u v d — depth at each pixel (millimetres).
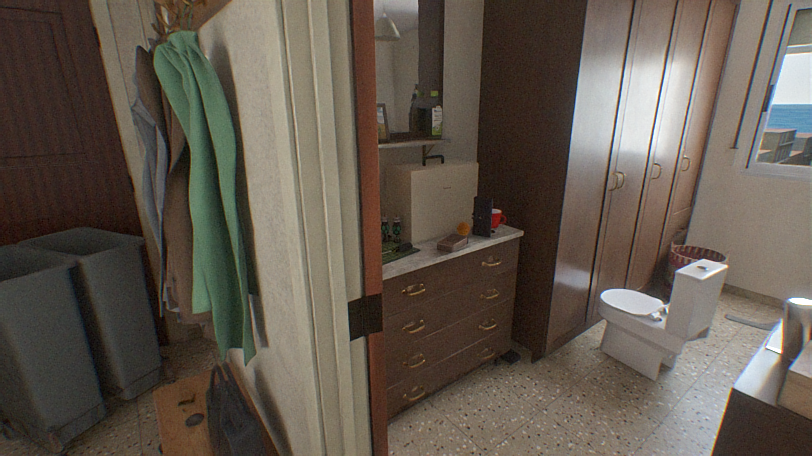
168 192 974
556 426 1821
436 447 1711
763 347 1684
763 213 2845
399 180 1749
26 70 1781
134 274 1759
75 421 1597
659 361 2067
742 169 2892
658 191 2644
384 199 1962
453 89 2064
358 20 622
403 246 1668
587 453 1680
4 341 1418
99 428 1818
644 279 2898
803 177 2641
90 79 1918
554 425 1827
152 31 1966
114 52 1940
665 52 2200
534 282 2137
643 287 2905
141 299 1807
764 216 2844
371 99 666
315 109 617
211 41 923
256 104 742
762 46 2677
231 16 760
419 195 1729
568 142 1819
